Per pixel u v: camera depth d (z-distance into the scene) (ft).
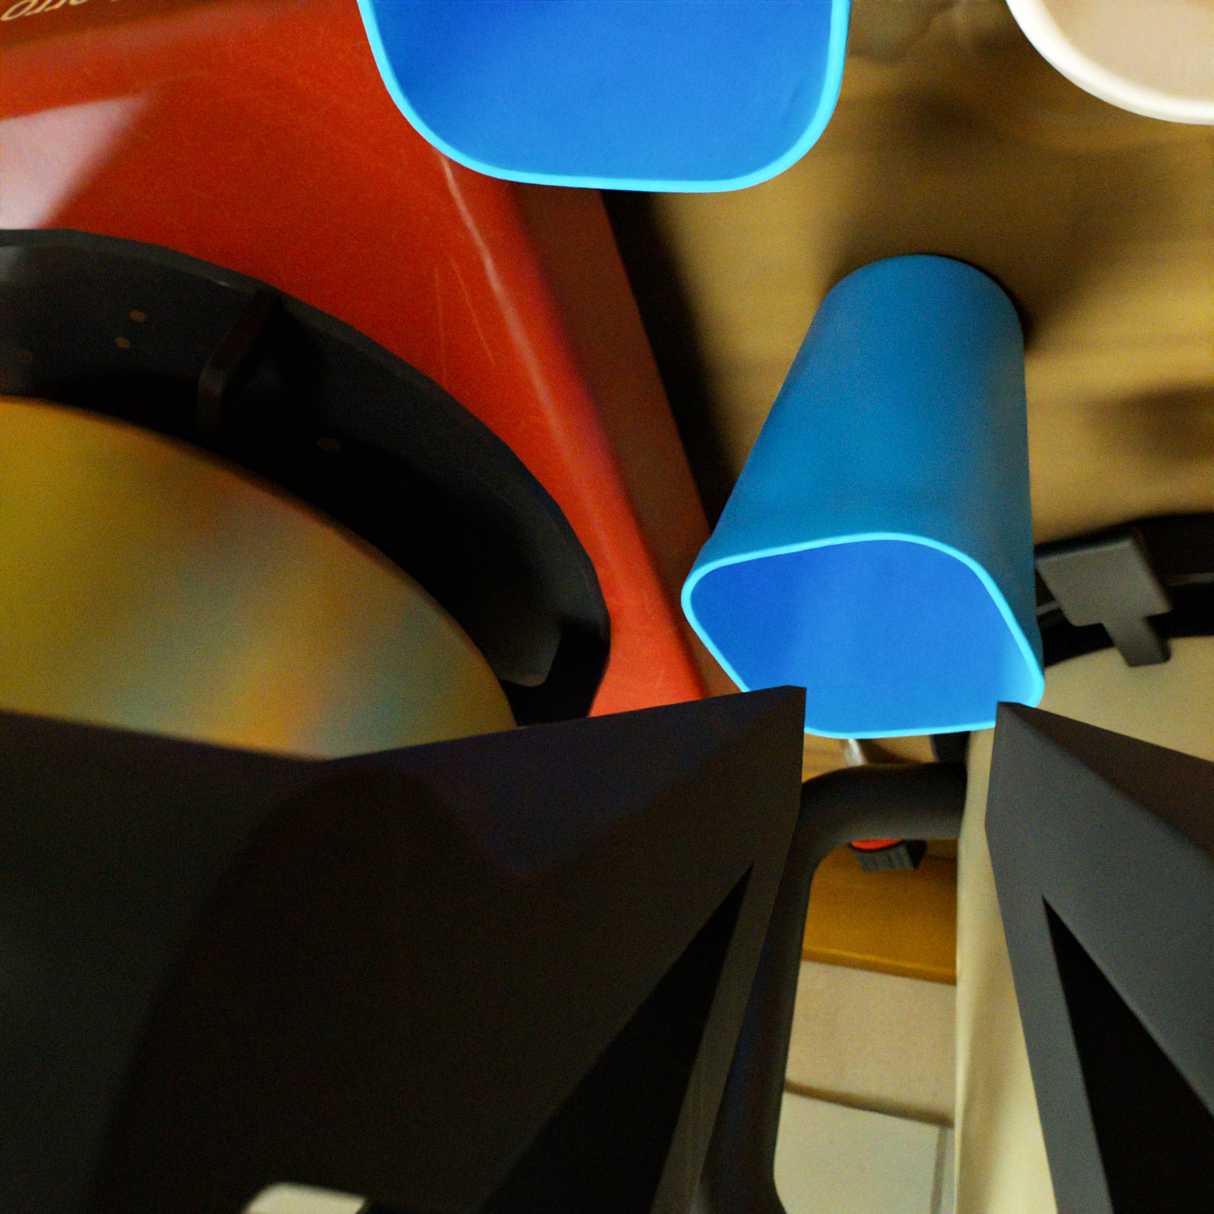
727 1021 0.240
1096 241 0.868
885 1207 1.443
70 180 0.810
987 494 0.741
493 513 0.953
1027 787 0.254
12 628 0.708
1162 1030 0.169
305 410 0.918
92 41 0.739
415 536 1.009
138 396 0.965
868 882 1.663
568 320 0.824
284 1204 1.640
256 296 0.825
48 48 0.756
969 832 1.127
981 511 0.725
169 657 0.732
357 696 0.805
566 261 0.817
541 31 0.607
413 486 0.955
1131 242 0.861
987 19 0.769
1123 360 0.942
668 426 1.015
